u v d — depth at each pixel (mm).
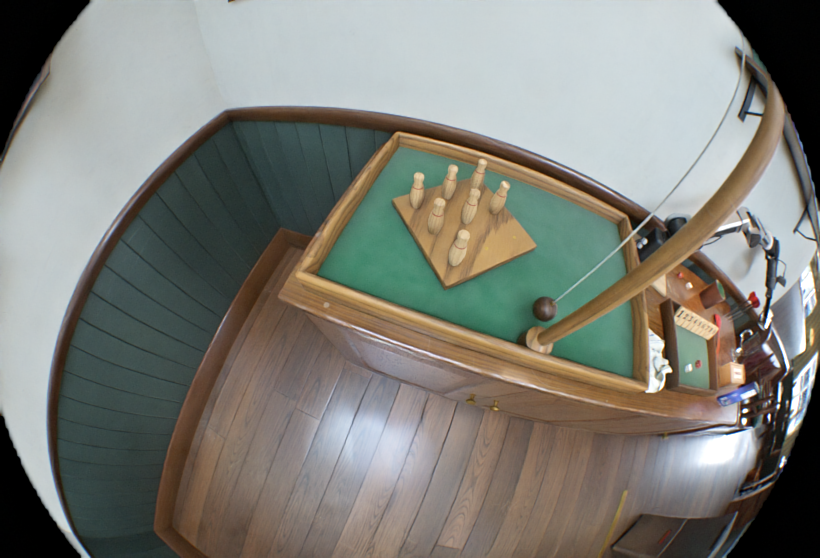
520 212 500
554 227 487
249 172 917
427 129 556
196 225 745
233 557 572
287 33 393
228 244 951
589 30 222
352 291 358
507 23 287
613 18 168
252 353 1115
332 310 401
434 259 415
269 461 882
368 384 1088
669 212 433
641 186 435
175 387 772
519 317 389
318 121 630
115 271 445
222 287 985
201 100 530
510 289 412
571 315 255
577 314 243
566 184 509
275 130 707
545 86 372
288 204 1078
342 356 1141
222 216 862
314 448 936
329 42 414
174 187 591
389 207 486
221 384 1024
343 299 377
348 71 480
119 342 484
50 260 187
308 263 379
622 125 350
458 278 400
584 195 501
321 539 722
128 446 466
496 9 268
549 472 887
